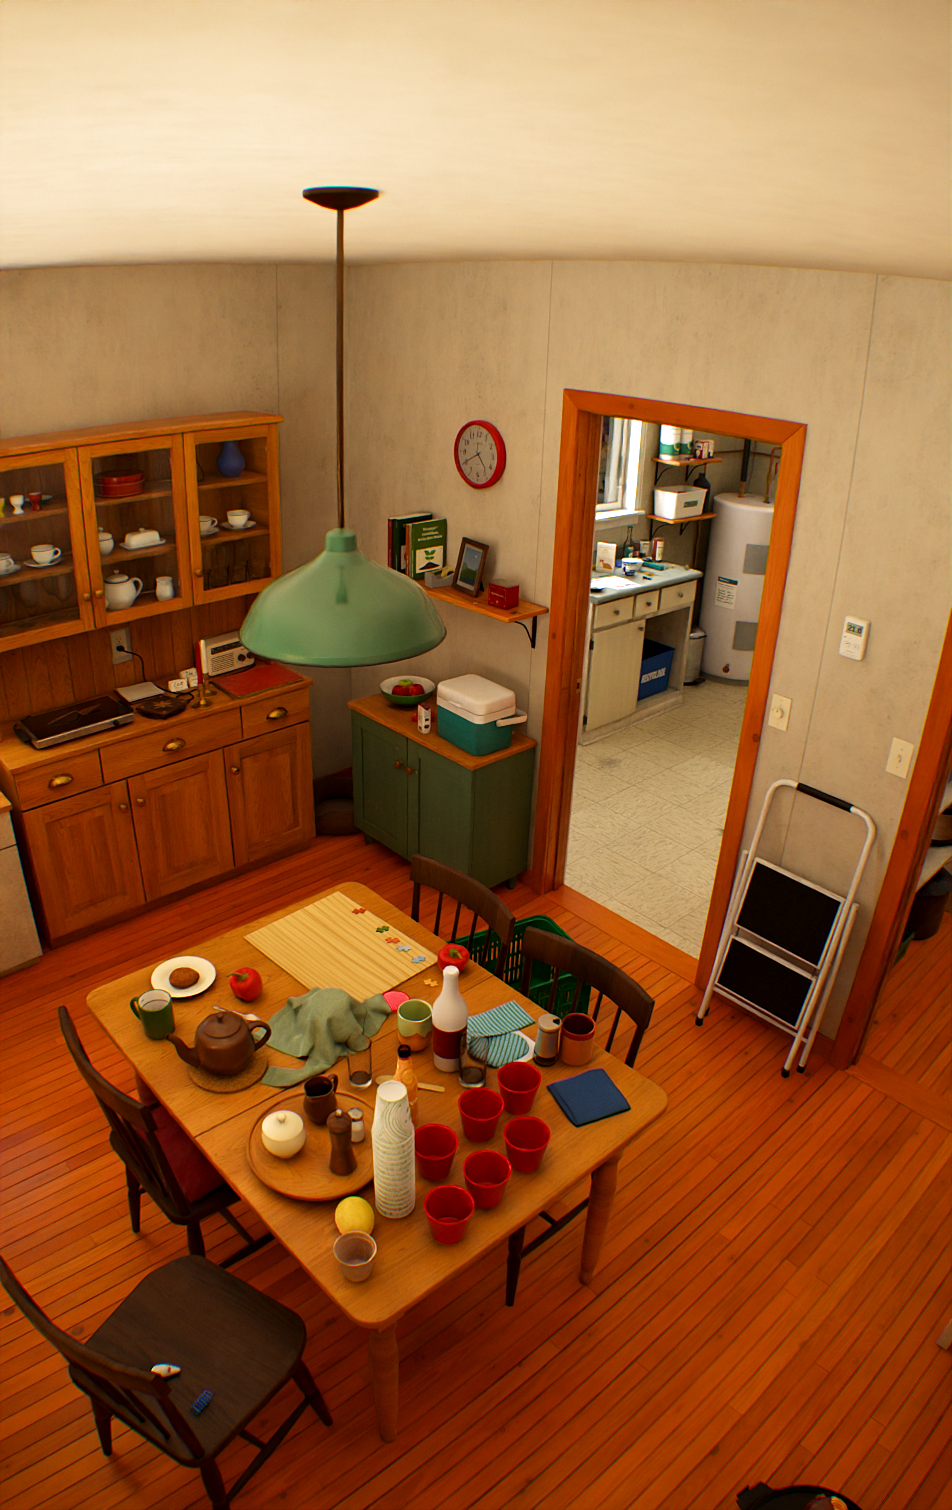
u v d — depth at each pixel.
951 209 1.075
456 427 3.712
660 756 5.442
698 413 2.874
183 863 3.921
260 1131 1.950
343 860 4.367
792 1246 2.535
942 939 3.893
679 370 2.889
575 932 3.926
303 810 4.276
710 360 2.795
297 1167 1.868
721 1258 2.508
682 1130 2.958
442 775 3.854
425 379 3.757
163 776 3.703
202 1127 1.985
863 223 1.353
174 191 1.330
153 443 3.304
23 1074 3.044
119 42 0.541
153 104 0.737
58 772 3.374
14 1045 3.167
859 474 2.559
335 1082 2.023
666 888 4.232
